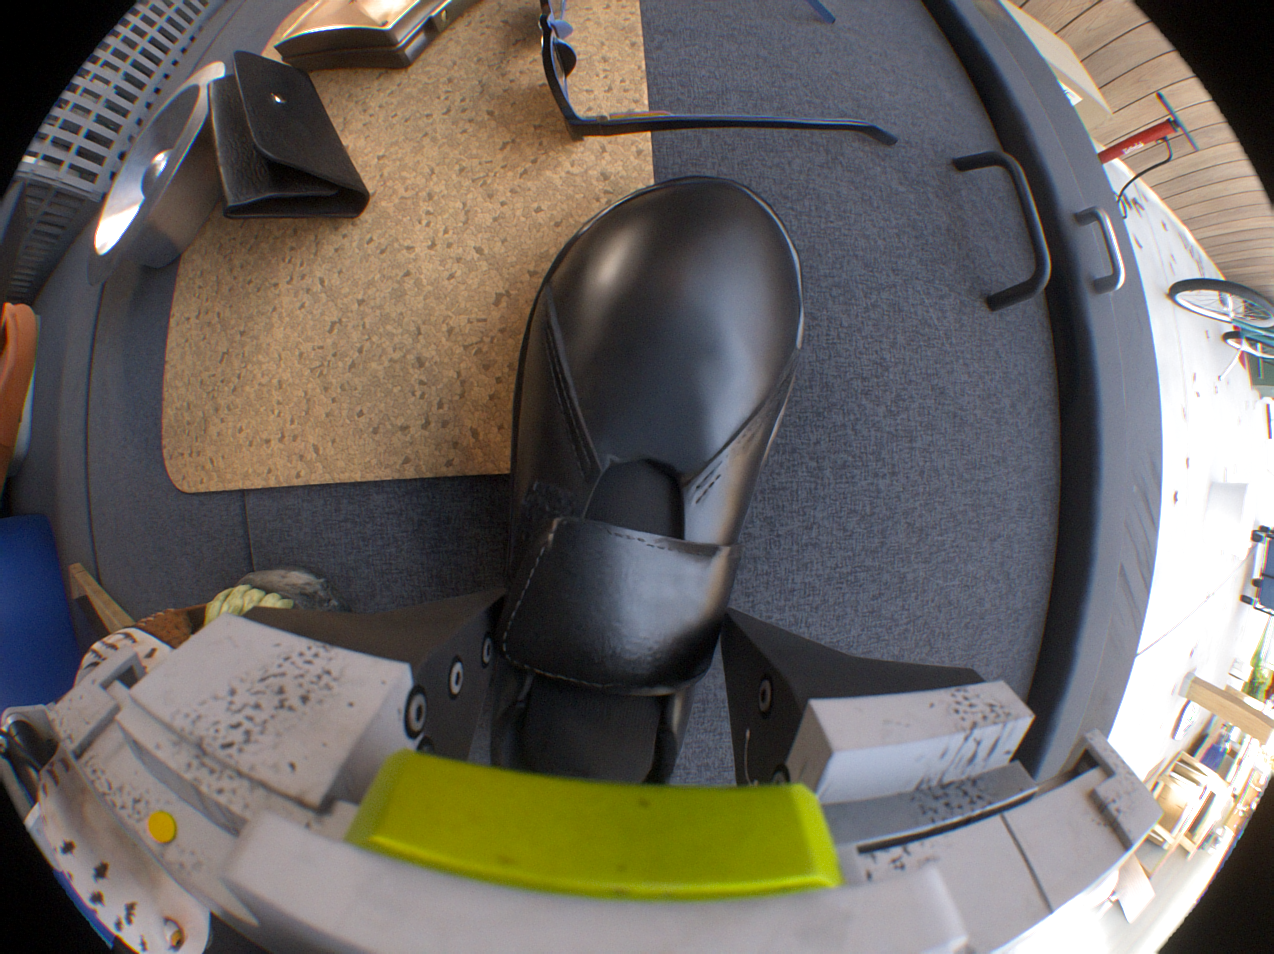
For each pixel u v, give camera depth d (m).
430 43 0.134
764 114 0.148
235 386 0.151
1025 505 0.164
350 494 0.158
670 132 0.149
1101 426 0.141
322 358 0.151
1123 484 0.143
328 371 0.152
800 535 0.163
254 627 0.057
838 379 0.158
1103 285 0.128
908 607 0.167
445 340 0.152
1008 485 0.163
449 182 0.146
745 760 0.081
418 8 0.108
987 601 0.168
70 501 0.152
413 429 0.155
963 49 0.137
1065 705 0.152
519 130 0.145
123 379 0.149
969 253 0.154
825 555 0.164
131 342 0.147
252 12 0.117
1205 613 0.877
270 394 0.152
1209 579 0.860
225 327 0.148
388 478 0.156
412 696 0.058
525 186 0.148
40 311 0.130
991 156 0.128
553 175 0.147
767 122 0.122
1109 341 0.137
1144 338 0.159
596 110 0.145
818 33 0.142
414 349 0.152
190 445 0.152
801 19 0.141
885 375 0.158
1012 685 0.173
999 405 0.160
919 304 0.156
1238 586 0.905
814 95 0.147
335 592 0.158
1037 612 0.169
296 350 0.150
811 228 0.153
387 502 0.159
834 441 0.160
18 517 0.115
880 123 0.148
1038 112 0.124
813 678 0.069
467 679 0.085
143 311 0.146
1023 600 0.168
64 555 0.155
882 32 0.141
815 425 0.160
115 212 0.097
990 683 0.060
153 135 0.091
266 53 0.128
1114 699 0.181
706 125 0.124
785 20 0.142
